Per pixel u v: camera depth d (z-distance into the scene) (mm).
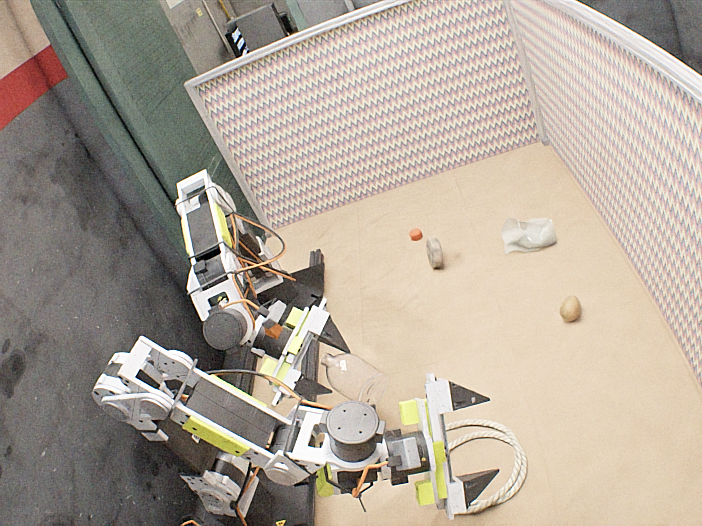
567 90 1157
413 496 896
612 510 726
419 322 1222
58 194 1818
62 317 1671
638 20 1732
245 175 1688
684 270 782
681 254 778
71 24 1862
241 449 676
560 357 997
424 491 682
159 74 2431
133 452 1793
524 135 1602
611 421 848
